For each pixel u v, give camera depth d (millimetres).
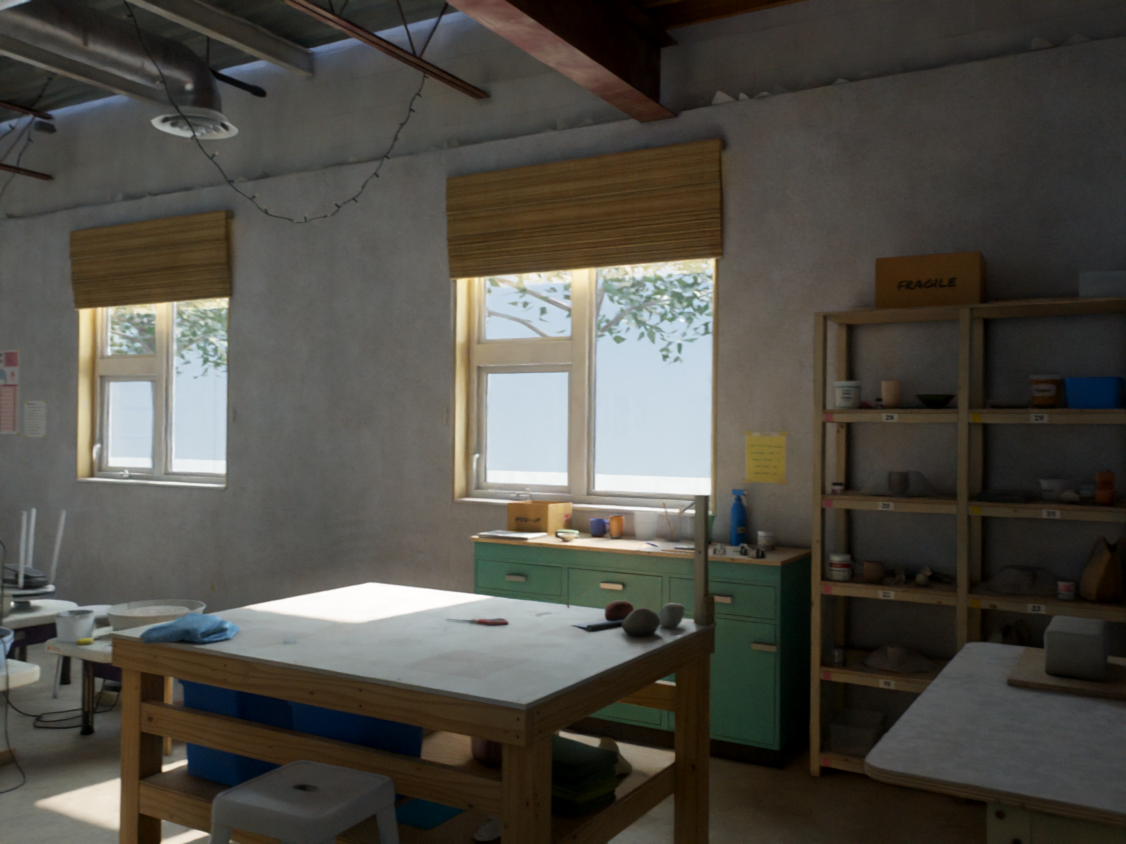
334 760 2696
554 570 4800
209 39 6307
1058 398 4168
